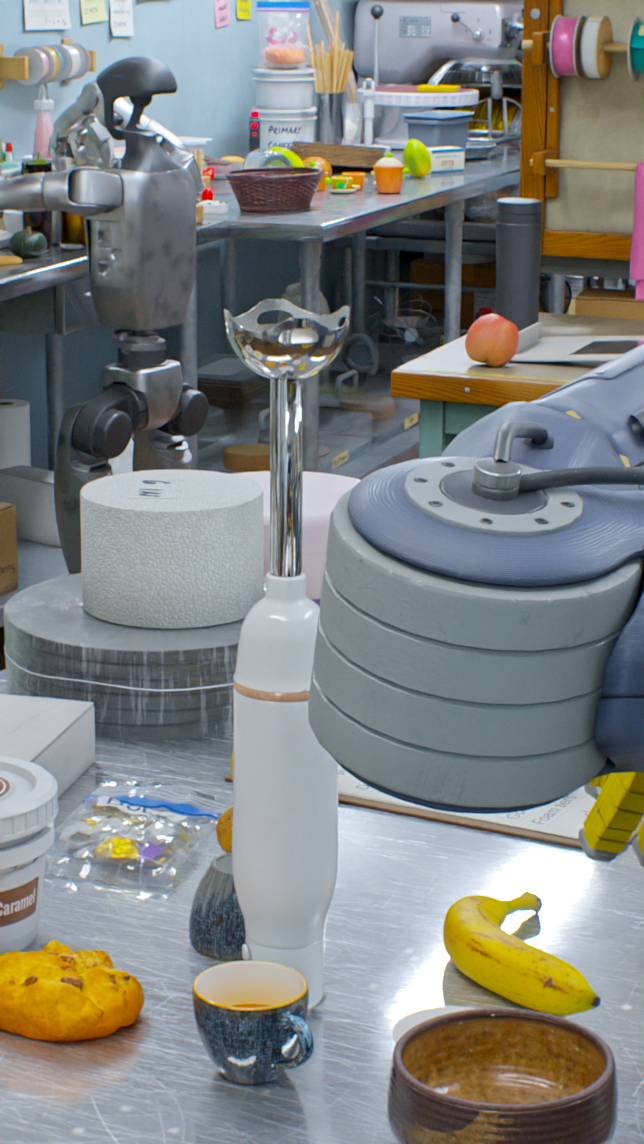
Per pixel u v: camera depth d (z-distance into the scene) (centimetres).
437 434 351.6
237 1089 130.0
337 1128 125.7
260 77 644.1
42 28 550.4
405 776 75.4
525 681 73.6
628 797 108.0
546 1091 123.8
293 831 133.6
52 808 146.4
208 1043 129.7
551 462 82.0
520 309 378.2
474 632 72.7
